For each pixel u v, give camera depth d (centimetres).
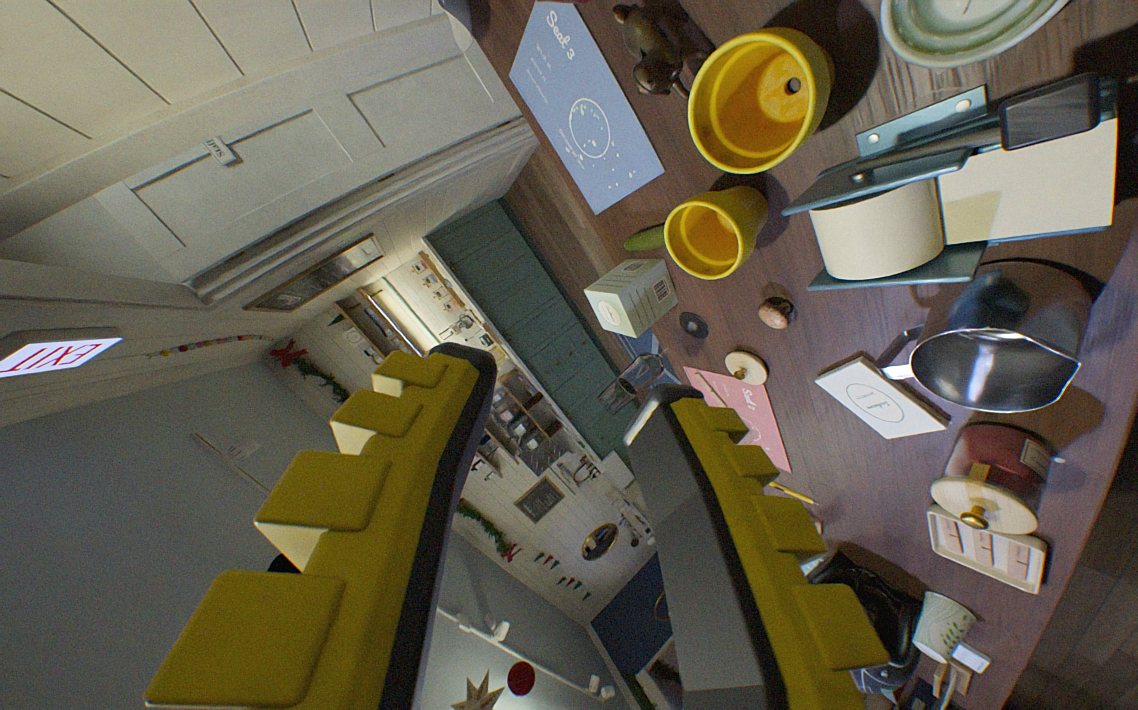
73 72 34.0
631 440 7.5
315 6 47.3
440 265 267.2
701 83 23.3
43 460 85.3
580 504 424.1
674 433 5.9
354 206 142.9
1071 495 26.6
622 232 57.6
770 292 41.9
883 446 42.9
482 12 44.6
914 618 54.3
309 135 128.9
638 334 55.1
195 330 134.1
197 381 173.4
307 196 131.6
